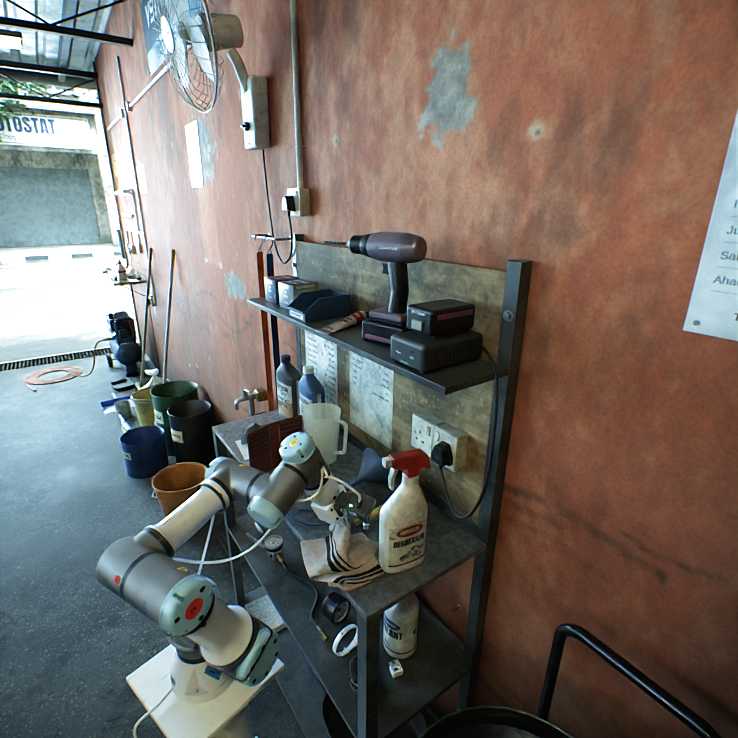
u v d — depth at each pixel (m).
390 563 0.897
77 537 2.254
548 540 0.894
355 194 1.200
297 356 1.618
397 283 0.933
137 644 1.706
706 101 0.555
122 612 1.840
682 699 0.728
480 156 0.849
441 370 0.835
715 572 0.652
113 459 2.953
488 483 0.953
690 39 0.555
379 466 1.145
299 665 1.514
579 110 0.683
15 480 2.713
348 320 1.112
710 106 0.553
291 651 1.563
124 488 2.652
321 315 1.186
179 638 0.795
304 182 1.408
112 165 4.471
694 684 0.707
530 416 0.872
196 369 3.121
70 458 2.957
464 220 0.912
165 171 2.792
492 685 1.128
